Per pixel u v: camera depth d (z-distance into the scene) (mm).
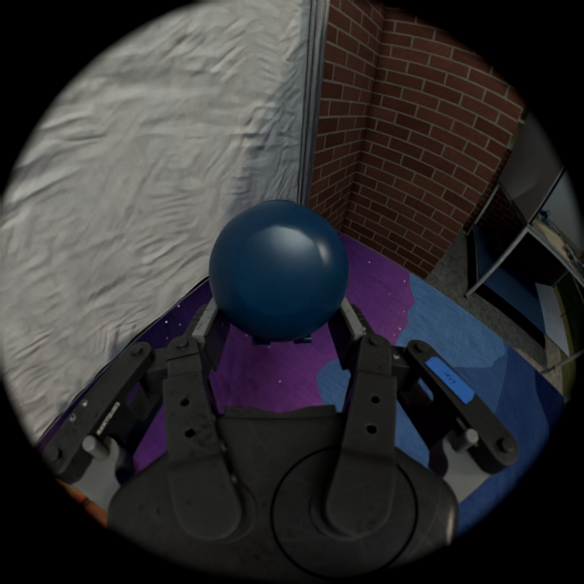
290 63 292
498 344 417
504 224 1663
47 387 219
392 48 505
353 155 1015
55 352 228
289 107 385
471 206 821
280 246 74
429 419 54
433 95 580
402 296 511
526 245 1541
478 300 1438
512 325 1273
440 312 483
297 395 363
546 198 568
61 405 253
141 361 59
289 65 294
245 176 431
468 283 1556
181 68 175
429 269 1264
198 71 198
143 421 55
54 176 134
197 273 492
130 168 228
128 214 267
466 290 1502
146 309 401
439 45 364
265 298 75
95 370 332
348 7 277
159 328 427
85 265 240
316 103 398
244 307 76
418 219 1108
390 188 1104
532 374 343
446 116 615
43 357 203
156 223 325
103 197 215
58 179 142
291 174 558
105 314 316
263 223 74
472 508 173
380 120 850
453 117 595
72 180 160
